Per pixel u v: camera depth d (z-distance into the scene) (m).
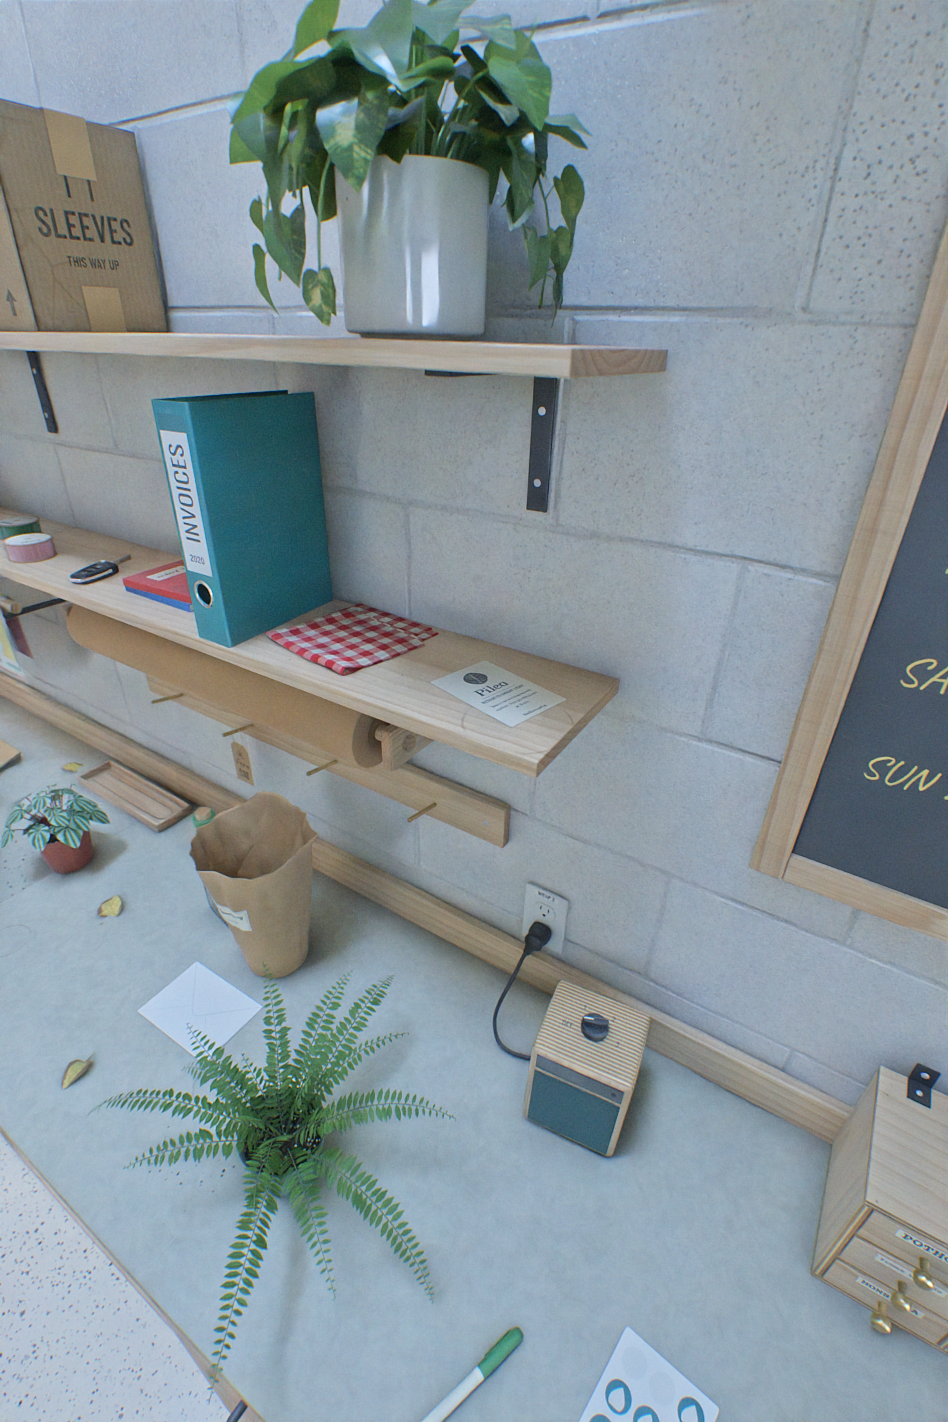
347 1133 0.836
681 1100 0.885
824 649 0.589
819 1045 0.805
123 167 0.766
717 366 0.556
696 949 0.847
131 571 1.009
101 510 1.165
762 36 0.450
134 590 0.921
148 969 1.042
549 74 0.393
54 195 0.714
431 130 0.553
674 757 0.743
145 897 1.174
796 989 0.788
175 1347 1.289
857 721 0.607
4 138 0.659
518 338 0.637
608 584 0.697
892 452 0.500
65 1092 0.867
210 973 1.038
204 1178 0.784
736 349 0.543
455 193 0.483
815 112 0.453
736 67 0.465
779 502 0.575
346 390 0.772
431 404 0.719
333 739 0.837
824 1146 0.835
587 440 0.643
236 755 1.155
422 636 0.817
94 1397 1.217
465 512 0.755
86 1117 0.840
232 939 1.100
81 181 0.733
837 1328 0.672
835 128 0.451
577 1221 0.757
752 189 0.491
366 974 1.048
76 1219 1.392
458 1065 0.921
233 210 0.749
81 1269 1.394
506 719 0.648
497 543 0.750
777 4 0.438
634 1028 0.795
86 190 0.740
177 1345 1.292
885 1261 0.639
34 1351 1.271
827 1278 0.699
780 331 0.521
